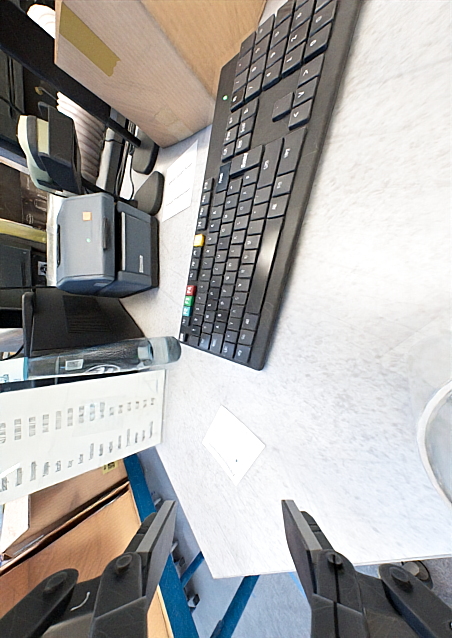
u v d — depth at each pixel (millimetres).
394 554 117
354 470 132
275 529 178
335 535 141
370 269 126
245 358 177
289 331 167
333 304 142
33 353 252
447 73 102
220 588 1427
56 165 256
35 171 306
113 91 242
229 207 182
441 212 103
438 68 104
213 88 201
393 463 118
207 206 200
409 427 112
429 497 107
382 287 121
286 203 148
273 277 161
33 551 399
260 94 162
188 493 285
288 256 153
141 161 386
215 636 330
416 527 110
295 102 140
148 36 165
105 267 281
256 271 166
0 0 229
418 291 110
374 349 124
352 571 56
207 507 252
